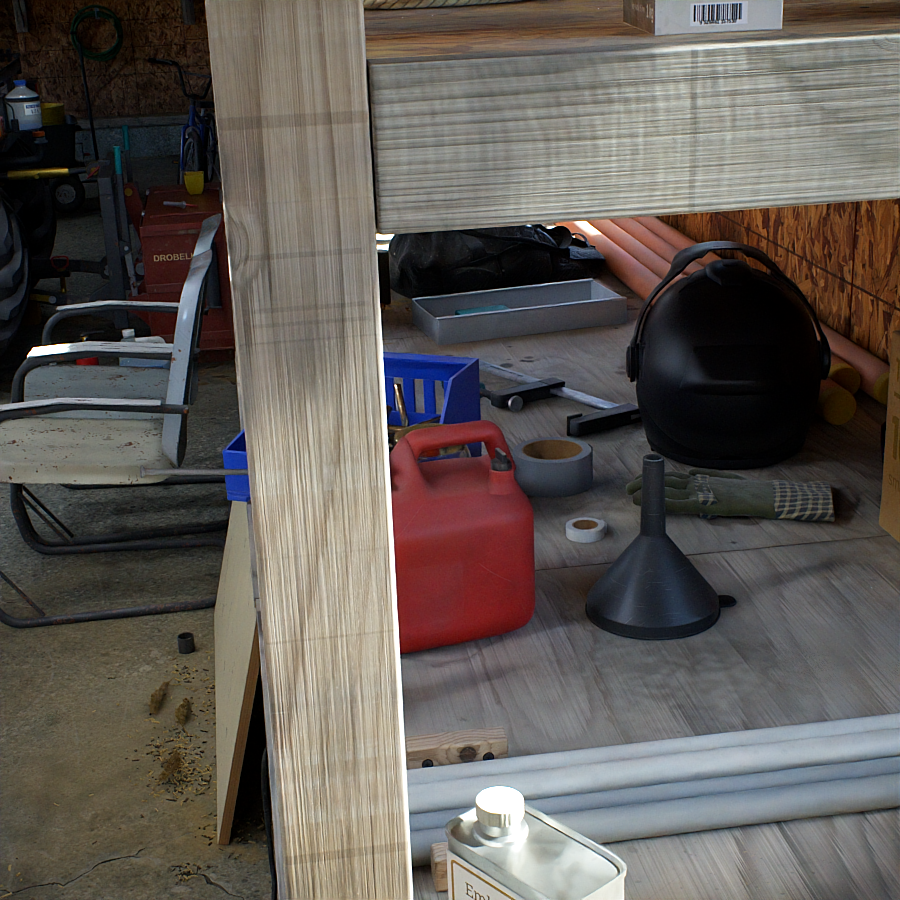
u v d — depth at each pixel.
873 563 1.699
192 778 3.196
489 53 0.900
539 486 1.925
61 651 3.785
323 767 1.012
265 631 0.973
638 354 2.019
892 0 1.196
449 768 1.285
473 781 1.253
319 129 0.872
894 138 0.928
